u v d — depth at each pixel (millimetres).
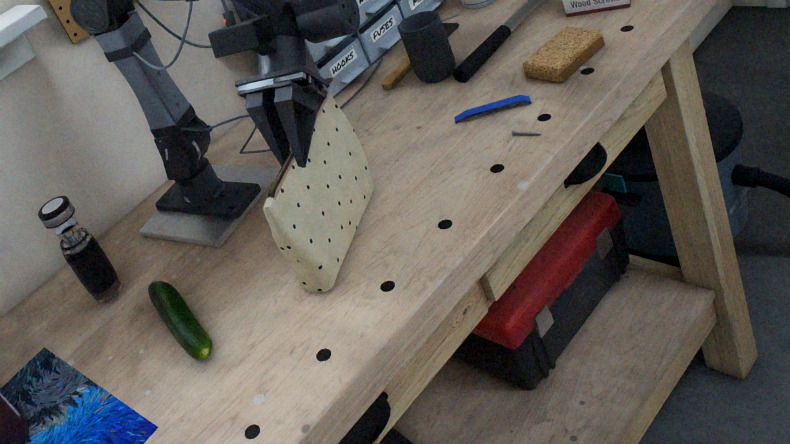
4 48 1218
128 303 1144
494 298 1070
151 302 1122
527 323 1404
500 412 1440
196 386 937
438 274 921
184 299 1094
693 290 1482
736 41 2452
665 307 1477
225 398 900
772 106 2145
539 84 1164
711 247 1409
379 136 1234
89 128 1327
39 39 1262
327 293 976
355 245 1032
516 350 1397
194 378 950
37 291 1286
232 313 1023
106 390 1002
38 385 1071
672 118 1312
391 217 1049
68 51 1292
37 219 1290
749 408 1493
